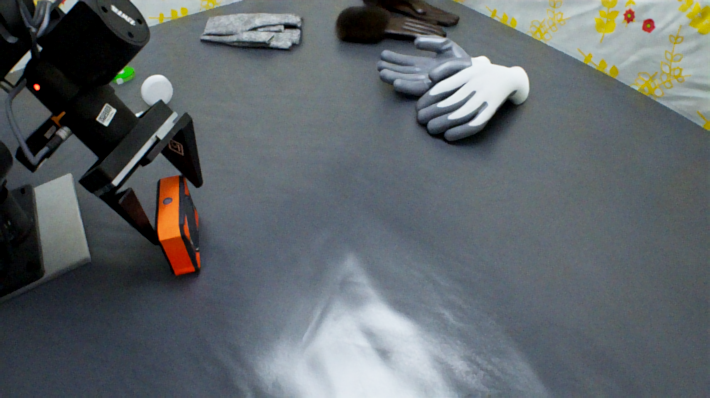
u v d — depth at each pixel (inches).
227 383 15.97
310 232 21.15
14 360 16.52
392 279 19.08
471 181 23.44
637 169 23.84
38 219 21.68
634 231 20.59
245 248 20.55
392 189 23.16
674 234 20.35
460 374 15.98
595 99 29.08
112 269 19.83
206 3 41.94
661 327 16.86
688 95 26.87
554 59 33.23
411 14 38.91
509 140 25.93
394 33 35.25
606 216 21.35
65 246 20.33
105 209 22.67
